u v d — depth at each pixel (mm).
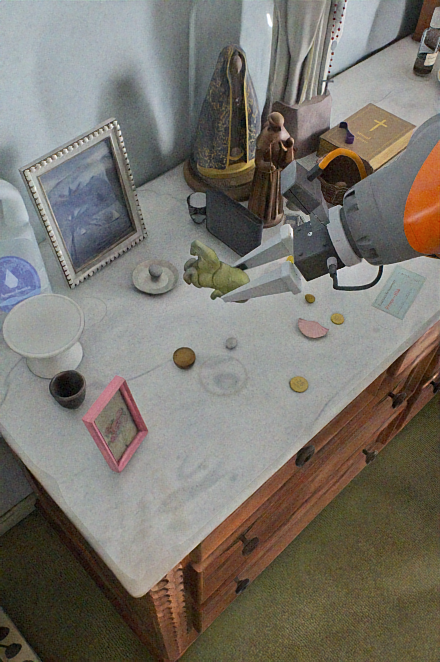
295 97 1047
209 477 738
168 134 1059
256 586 1434
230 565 1106
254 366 837
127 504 715
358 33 1284
